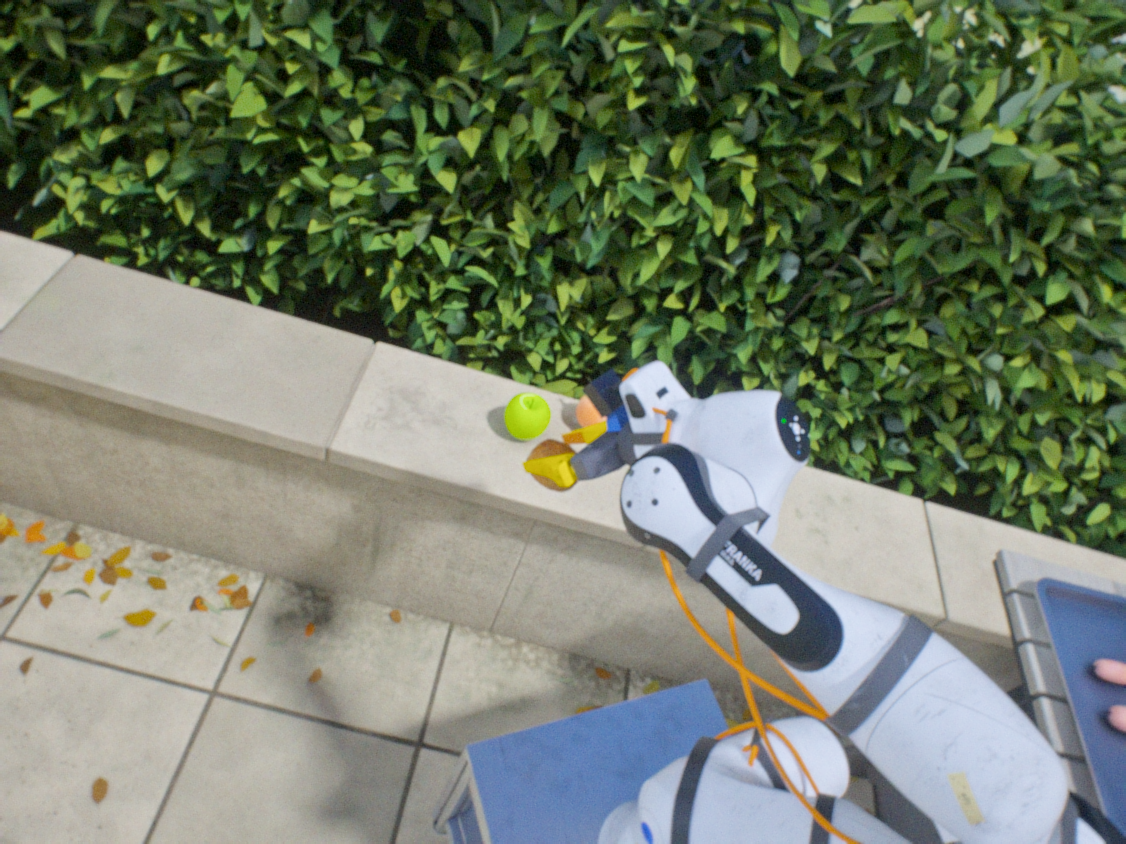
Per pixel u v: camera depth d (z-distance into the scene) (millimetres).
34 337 1239
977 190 1249
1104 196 1157
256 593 1637
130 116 1529
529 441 1365
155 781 1371
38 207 1704
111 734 1400
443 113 1327
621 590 1498
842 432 1778
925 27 1100
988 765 527
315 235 1506
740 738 866
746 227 1513
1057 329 1368
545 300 1539
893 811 1559
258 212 1658
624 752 1191
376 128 1393
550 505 1291
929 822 1563
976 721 545
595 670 1714
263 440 1263
